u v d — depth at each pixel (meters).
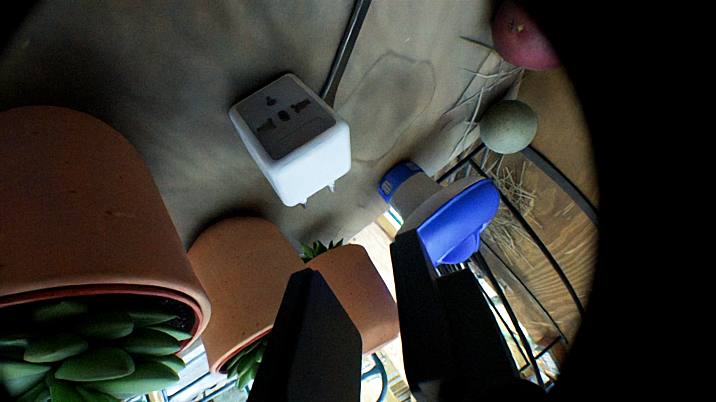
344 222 0.343
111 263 0.058
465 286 0.051
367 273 0.264
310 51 0.148
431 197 0.241
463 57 0.212
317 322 0.065
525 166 0.403
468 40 0.197
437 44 0.187
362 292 0.249
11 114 0.080
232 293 0.168
